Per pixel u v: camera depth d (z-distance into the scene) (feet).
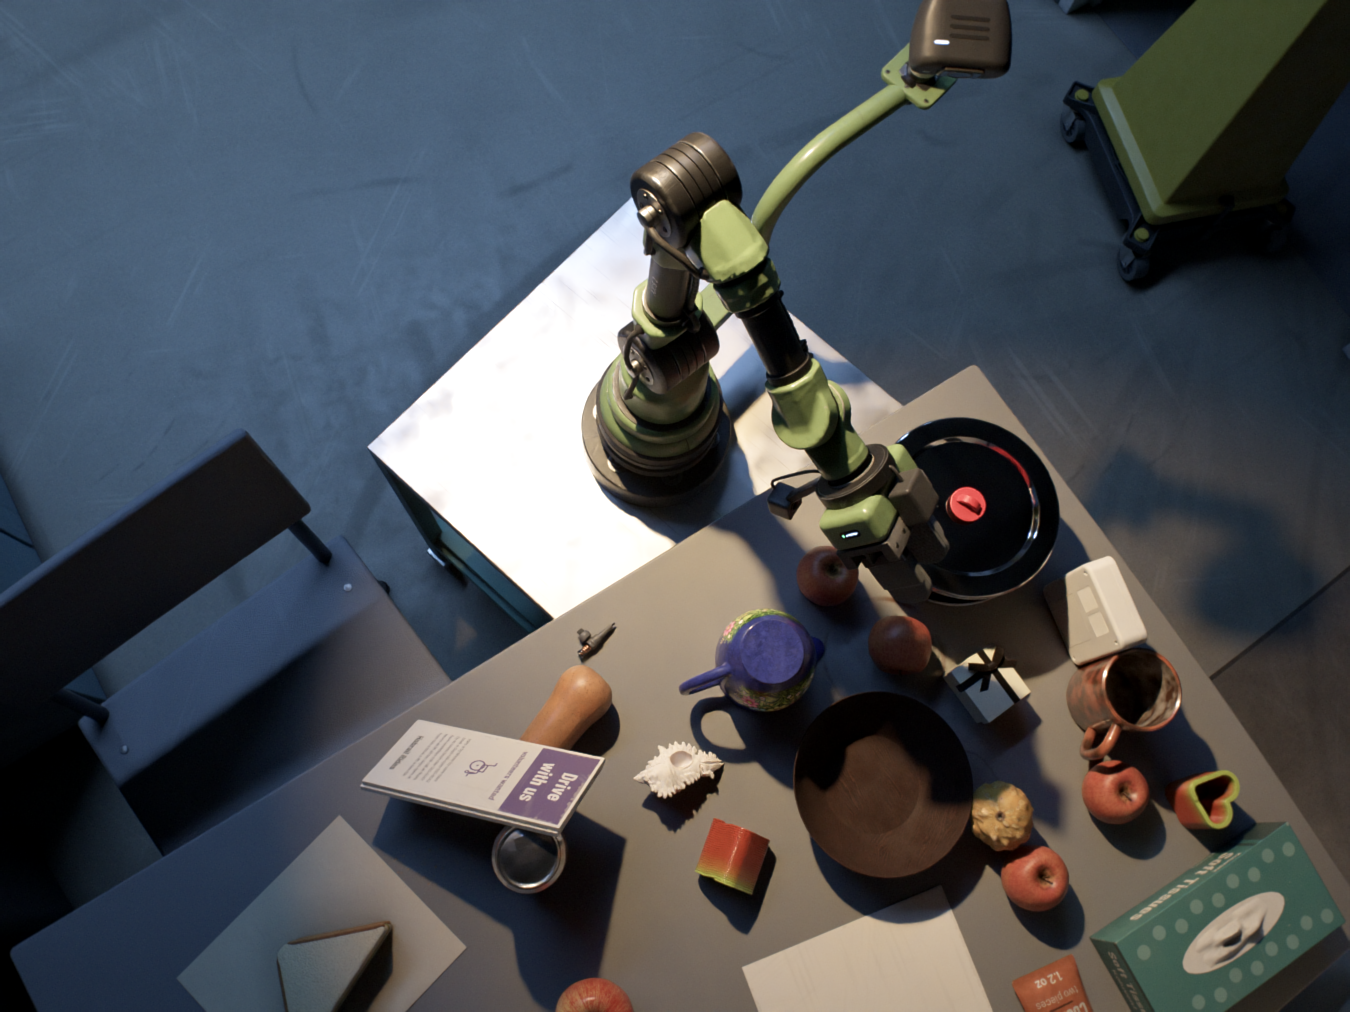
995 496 3.628
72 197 6.730
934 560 3.150
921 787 3.648
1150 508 6.543
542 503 4.243
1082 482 6.565
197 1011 3.341
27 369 6.400
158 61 7.037
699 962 3.471
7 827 5.679
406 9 7.239
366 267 6.699
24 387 6.368
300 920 3.435
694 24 7.325
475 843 3.534
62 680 3.938
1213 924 3.385
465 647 6.090
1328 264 7.101
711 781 3.629
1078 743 3.730
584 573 4.175
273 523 4.105
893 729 3.672
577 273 4.525
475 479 4.255
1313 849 3.667
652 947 3.476
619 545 4.213
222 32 7.122
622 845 3.557
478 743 3.470
